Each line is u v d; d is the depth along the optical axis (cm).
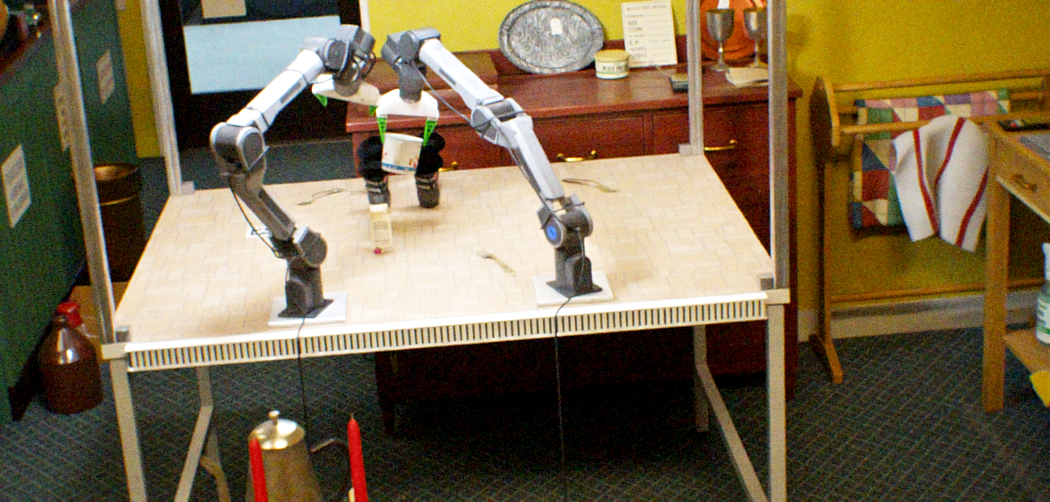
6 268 480.3
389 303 330.1
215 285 346.7
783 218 319.8
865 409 452.9
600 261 346.3
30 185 516.2
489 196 395.2
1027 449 424.3
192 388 495.3
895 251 495.3
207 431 415.2
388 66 445.3
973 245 458.8
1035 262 499.8
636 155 434.6
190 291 344.0
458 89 339.6
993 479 410.0
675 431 446.9
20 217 500.9
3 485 440.5
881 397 459.6
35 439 467.2
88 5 624.0
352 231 375.9
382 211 356.6
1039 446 425.5
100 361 518.3
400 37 349.5
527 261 349.1
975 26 475.2
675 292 326.2
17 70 503.5
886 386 466.4
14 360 478.9
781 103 312.8
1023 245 497.7
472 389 452.4
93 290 314.5
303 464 235.0
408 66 353.5
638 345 452.5
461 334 319.7
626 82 448.1
